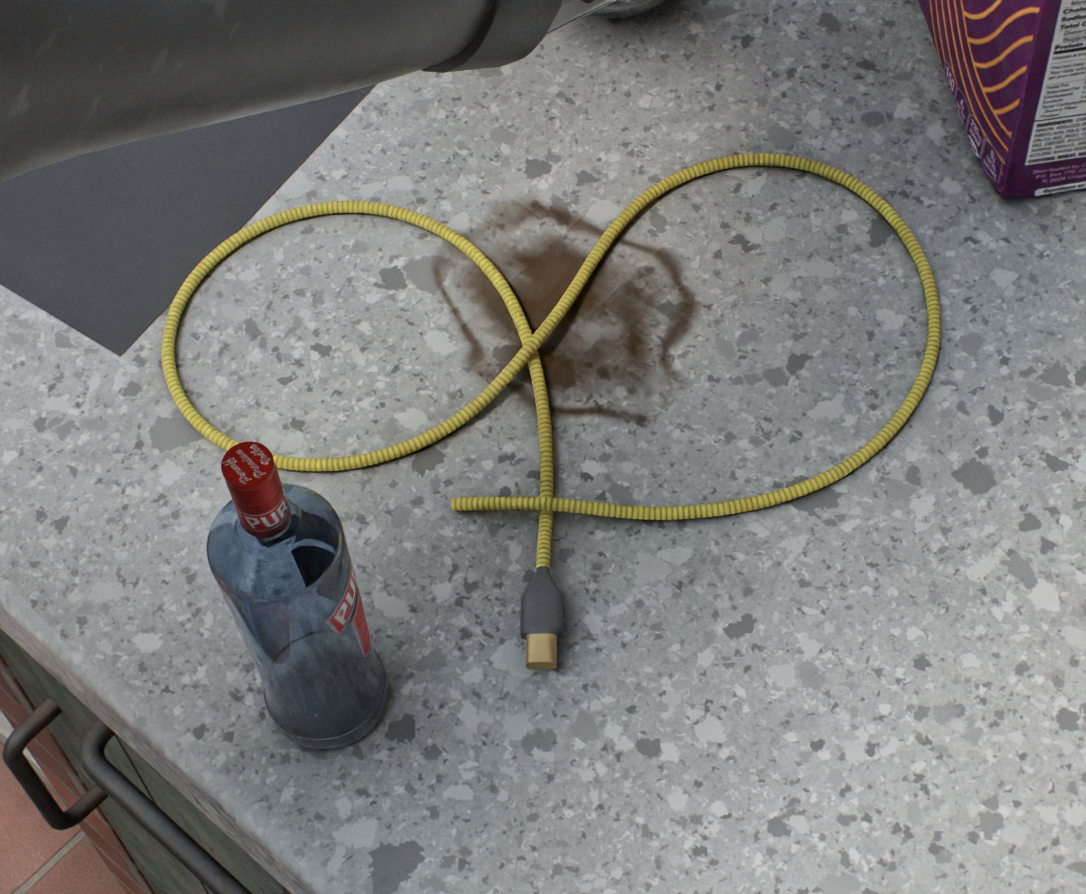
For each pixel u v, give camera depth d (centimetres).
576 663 73.4
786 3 87.8
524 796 71.1
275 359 80.4
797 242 81.8
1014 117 78.0
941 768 70.8
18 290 82.7
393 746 72.3
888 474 76.5
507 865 70.0
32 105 43.8
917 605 73.8
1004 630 73.2
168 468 78.3
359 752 72.3
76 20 42.9
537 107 85.8
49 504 77.8
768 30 87.1
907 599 74.0
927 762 70.9
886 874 69.1
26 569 76.5
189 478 78.0
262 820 71.3
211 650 74.5
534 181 84.0
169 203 84.4
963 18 80.2
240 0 44.8
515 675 73.4
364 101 86.5
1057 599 73.6
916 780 70.6
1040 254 80.9
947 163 83.2
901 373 78.6
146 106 46.1
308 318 81.3
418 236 82.9
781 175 83.4
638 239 82.3
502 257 82.1
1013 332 79.2
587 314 80.6
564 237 82.5
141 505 77.6
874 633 73.4
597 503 75.6
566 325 80.4
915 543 75.0
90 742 87.8
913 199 82.5
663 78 86.2
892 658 72.9
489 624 74.4
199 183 84.8
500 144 85.0
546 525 75.5
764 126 84.7
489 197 83.7
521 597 73.7
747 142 84.3
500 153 84.7
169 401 79.8
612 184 83.7
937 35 83.5
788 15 87.5
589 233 82.5
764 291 80.7
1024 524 75.2
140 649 74.7
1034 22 73.7
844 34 86.8
